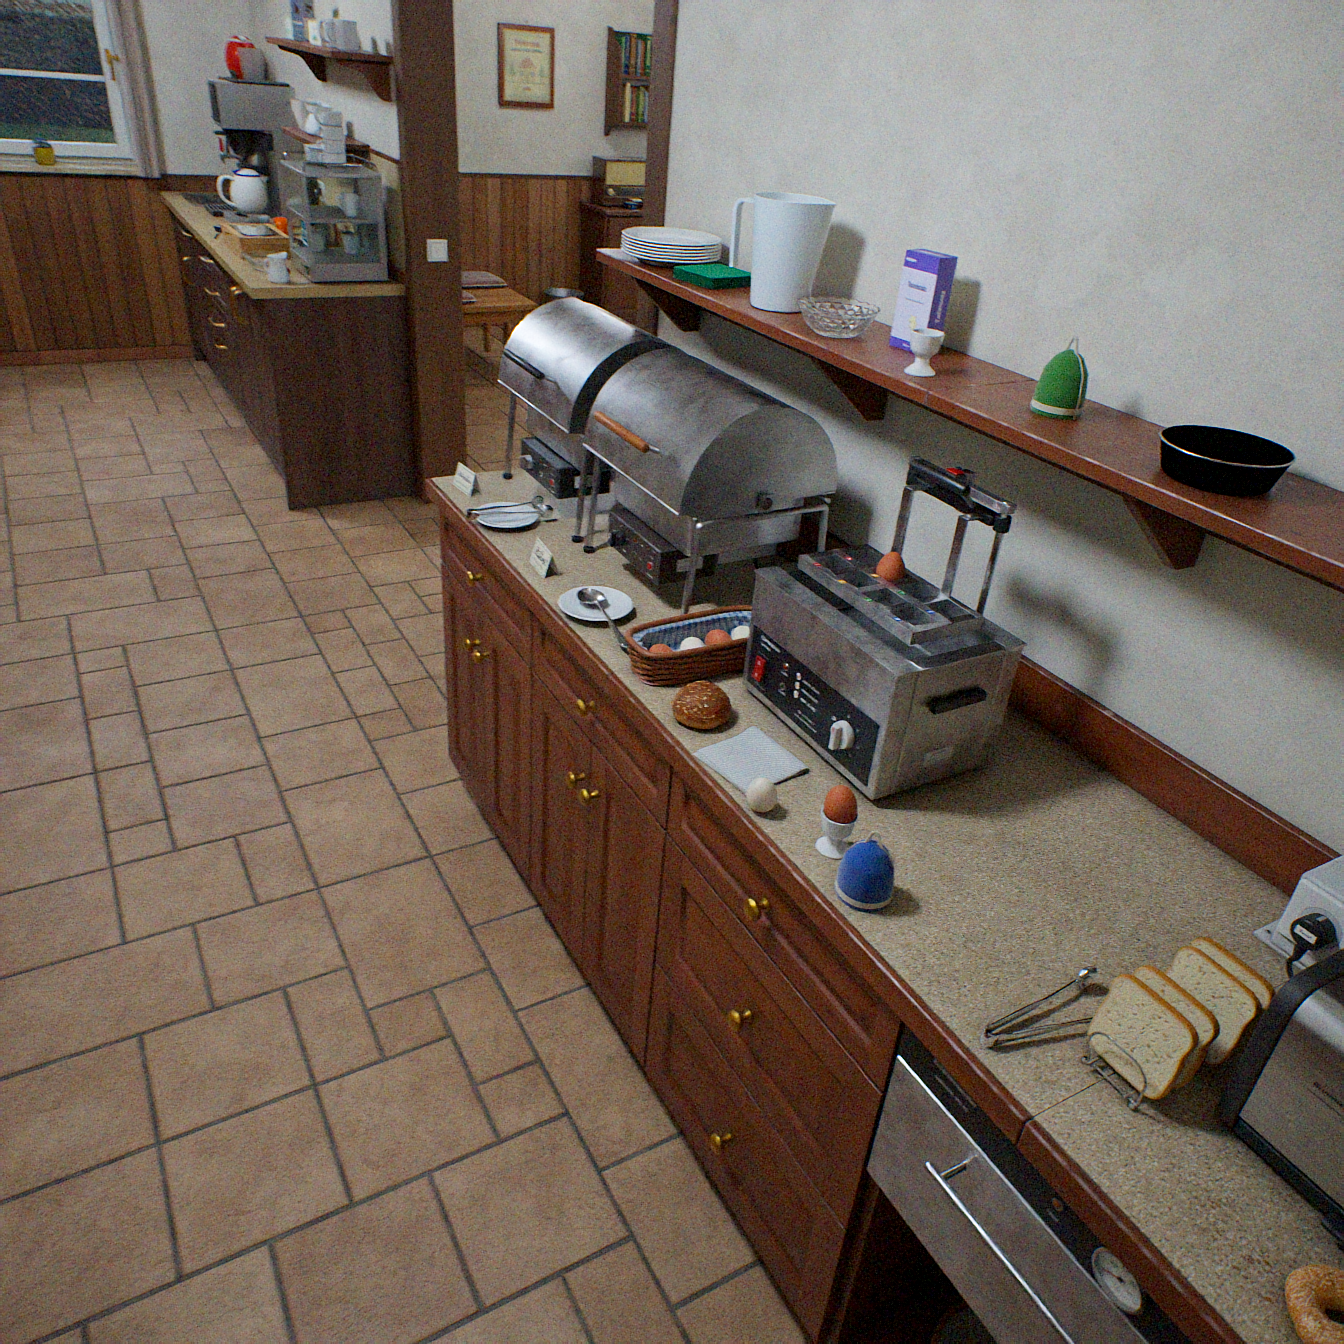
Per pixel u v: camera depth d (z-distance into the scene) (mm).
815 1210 1572
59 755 2942
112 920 2436
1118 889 1420
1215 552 1449
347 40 3878
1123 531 1569
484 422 5693
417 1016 2266
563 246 7514
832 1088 1469
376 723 3191
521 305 6174
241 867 2615
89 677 3285
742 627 1865
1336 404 1278
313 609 3767
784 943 1505
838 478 2125
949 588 1551
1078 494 1626
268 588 3877
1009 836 1500
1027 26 1547
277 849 2681
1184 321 1423
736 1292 1820
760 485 1864
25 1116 2004
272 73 5531
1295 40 1242
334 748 3066
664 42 2339
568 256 7567
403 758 3050
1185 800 1545
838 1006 1413
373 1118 2051
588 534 2193
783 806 1518
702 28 2228
